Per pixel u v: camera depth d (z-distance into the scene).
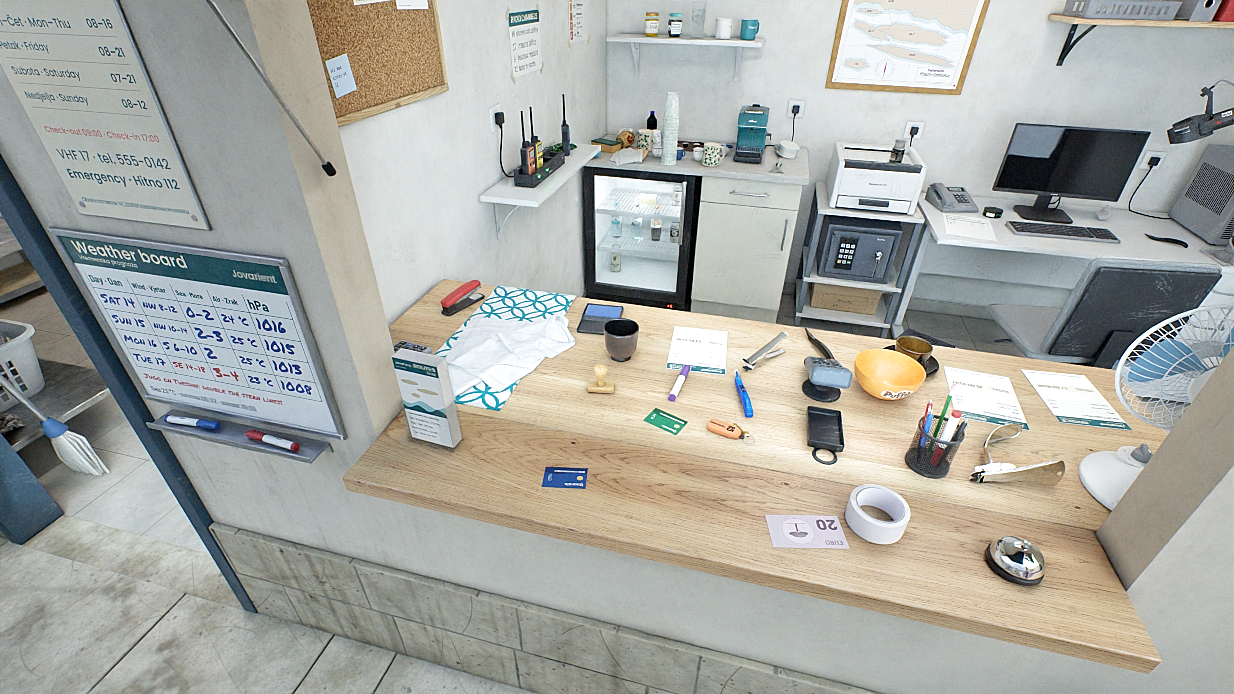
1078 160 2.683
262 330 1.119
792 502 1.077
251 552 1.615
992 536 1.016
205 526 1.596
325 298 1.038
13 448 2.181
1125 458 1.132
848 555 0.980
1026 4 2.638
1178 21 2.317
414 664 1.705
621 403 1.318
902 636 1.134
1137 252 2.501
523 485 1.105
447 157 1.783
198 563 1.985
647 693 1.473
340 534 1.478
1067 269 3.042
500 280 2.299
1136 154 2.609
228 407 1.289
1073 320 2.157
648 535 1.010
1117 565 0.963
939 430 1.252
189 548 2.036
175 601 1.867
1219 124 2.294
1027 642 0.883
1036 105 2.834
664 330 1.589
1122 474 1.102
